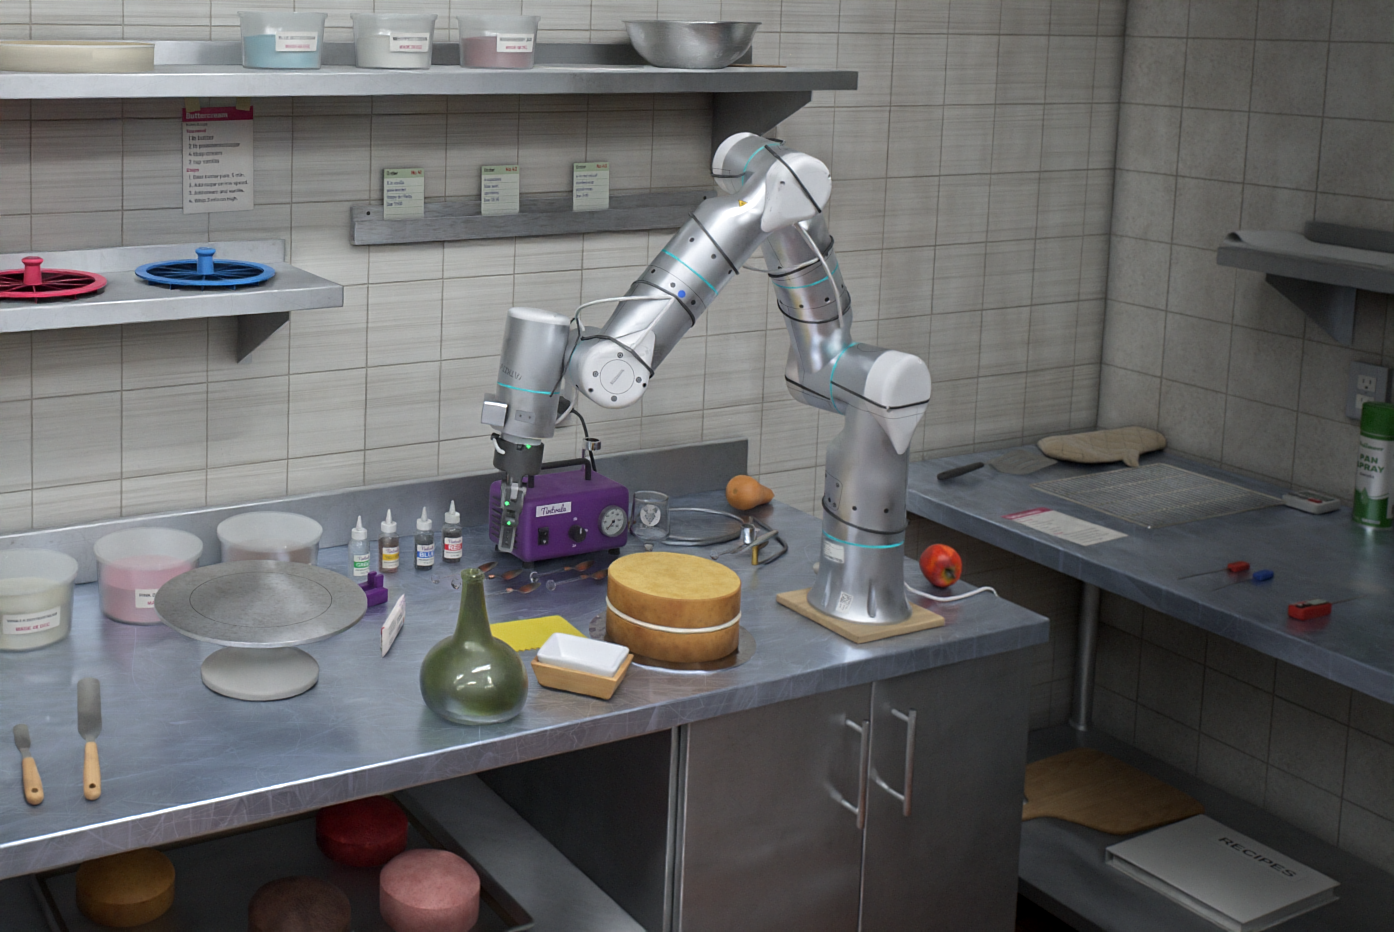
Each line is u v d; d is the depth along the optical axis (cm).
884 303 321.4
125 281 239.5
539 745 202.3
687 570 233.3
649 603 223.4
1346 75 299.5
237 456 261.8
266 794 185.7
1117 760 333.0
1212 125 325.1
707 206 222.4
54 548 247.3
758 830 223.7
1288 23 309.6
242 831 248.7
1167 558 270.3
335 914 215.6
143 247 249.3
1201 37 326.8
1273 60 312.7
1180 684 335.5
